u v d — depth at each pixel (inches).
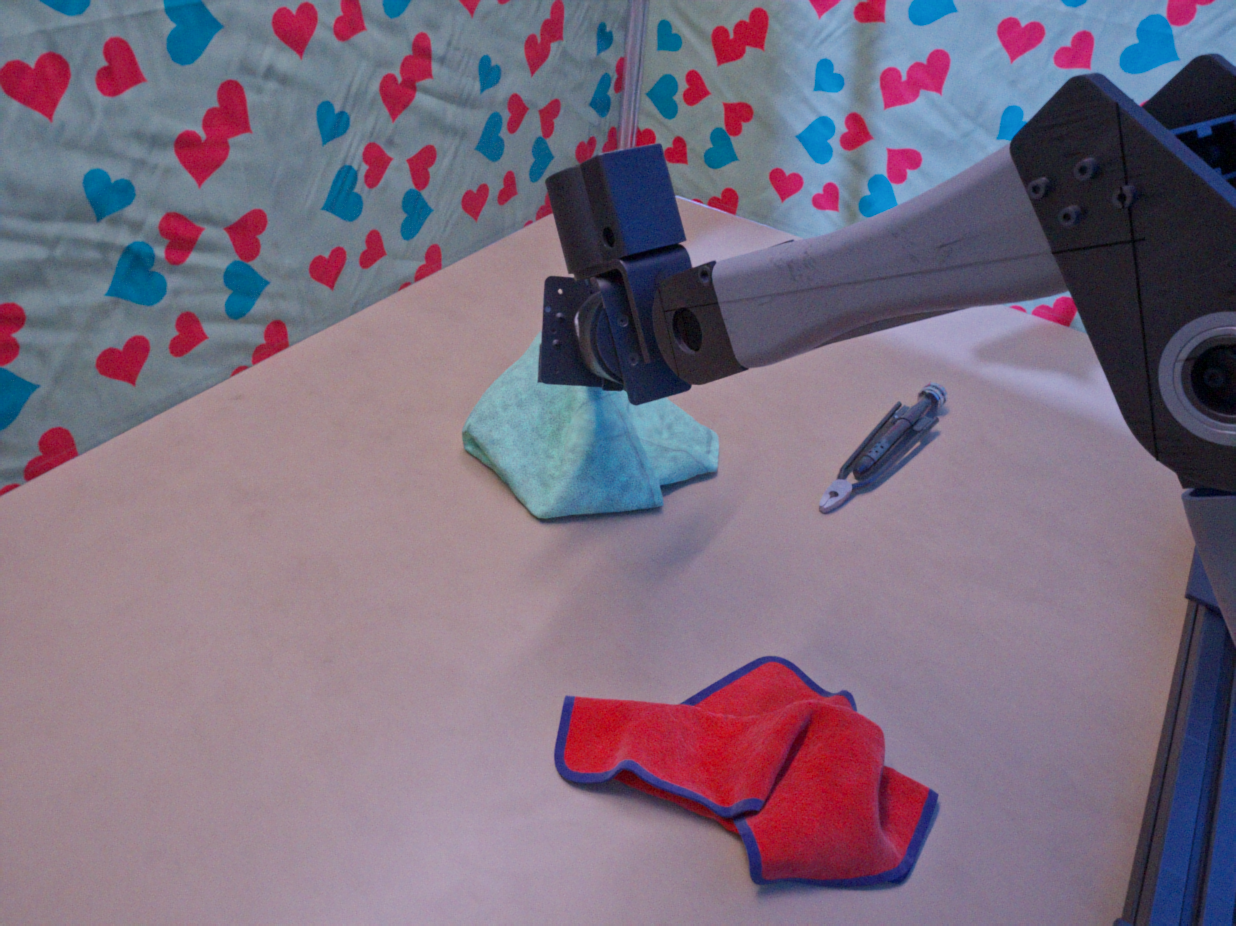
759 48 41.49
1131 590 27.21
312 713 21.74
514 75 38.44
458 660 23.31
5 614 23.29
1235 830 19.32
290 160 30.55
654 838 19.93
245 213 29.91
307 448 29.47
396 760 20.94
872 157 41.12
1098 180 9.72
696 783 20.56
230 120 28.00
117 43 24.14
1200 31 32.04
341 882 18.64
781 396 33.94
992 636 25.34
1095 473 31.69
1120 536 29.13
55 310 25.78
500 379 29.91
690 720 21.90
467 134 37.50
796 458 31.04
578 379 24.02
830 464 30.92
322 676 22.59
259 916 17.98
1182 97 11.21
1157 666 24.92
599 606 25.12
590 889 18.94
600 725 21.74
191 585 24.56
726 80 43.18
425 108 34.85
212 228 29.08
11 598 23.72
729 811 19.93
